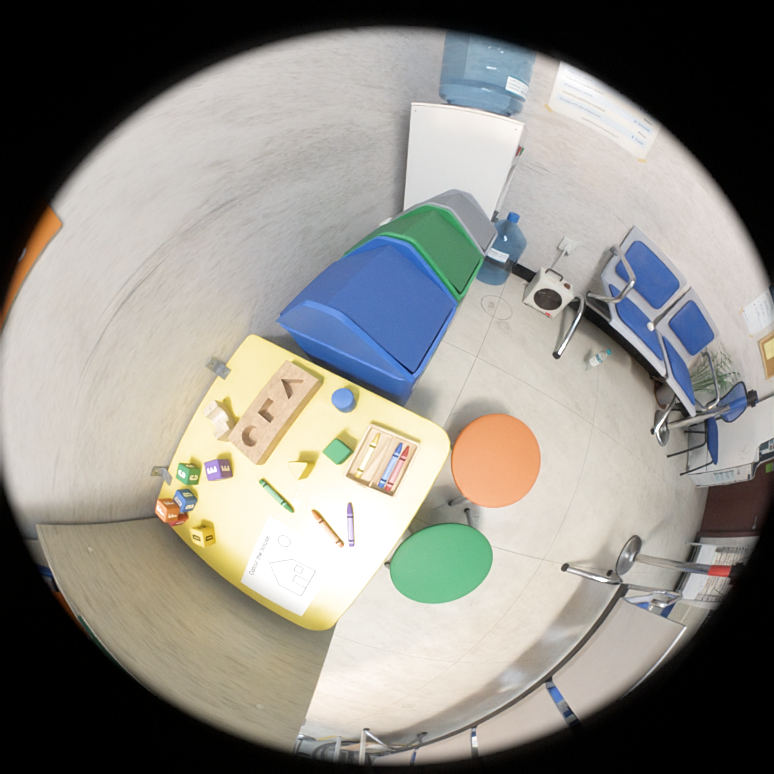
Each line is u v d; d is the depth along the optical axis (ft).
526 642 1.619
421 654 1.708
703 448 2.034
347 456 1.161
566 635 1.498
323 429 1.292
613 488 2.602
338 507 1.150
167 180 0.278
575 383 3.236
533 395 3.138
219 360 1.382
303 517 1.120
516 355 3.353
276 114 0.334
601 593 1.806
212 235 0.766
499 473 1.904
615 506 2.481
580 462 2.789
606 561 2.097
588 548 2.264
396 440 1.267
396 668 1.556
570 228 2.331
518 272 3.928
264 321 1.637
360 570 1.024
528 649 1.518
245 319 1.429
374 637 1.869
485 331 3.476
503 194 1.900
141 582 0.380
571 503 2.576
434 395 3.099
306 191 1.075
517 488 1.853
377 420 1.317
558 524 2.475
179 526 0.997
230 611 0.707
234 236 0.903
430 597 1.491
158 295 0.683
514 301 3.755
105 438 0.580
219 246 0.861
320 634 0.903
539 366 3.308
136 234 0.353
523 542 2.417
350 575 1.009
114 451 0.655
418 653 1.720
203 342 1.163
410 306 1.155
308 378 1.279
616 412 3.078
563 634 1.532
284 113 0.356
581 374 3.302
